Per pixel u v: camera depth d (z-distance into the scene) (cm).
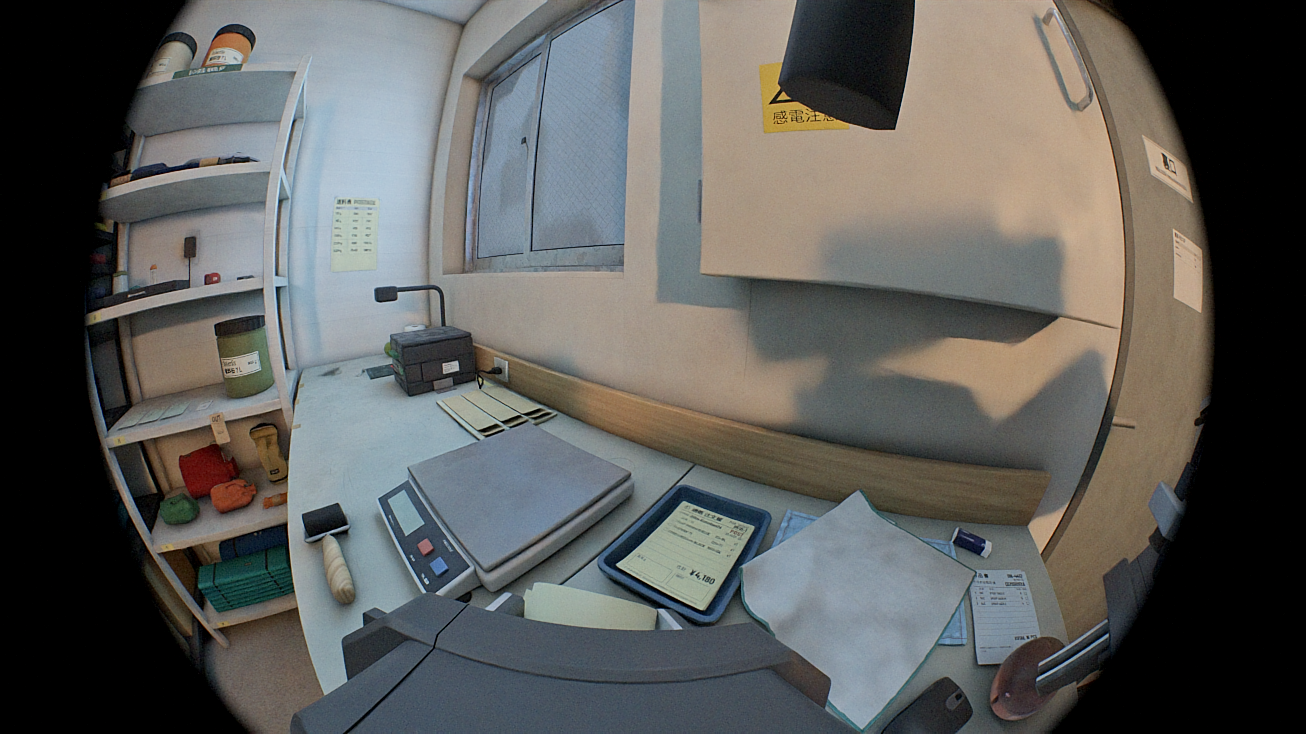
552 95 81.0
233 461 39.0
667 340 55.5
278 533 48.4
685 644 5.3
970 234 18.6
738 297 47.4
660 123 50.4
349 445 42.5
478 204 114.0
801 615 20.9
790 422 44.8
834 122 24.2
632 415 58.3
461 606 5.2
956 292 20.3
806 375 42.8
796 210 28.2
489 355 87.1
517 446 46.4
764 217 30.2
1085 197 8.5
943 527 27.2
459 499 31.9
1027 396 22.7
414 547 24.2
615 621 8.5
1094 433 12.9
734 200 31.7
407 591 20.1
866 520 33.0
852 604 20.8
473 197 114.5
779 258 30.0
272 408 45.8
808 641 18.2
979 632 9.9
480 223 114.7
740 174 30.8
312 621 10.0
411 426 55.2
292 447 34.6
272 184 39.2
